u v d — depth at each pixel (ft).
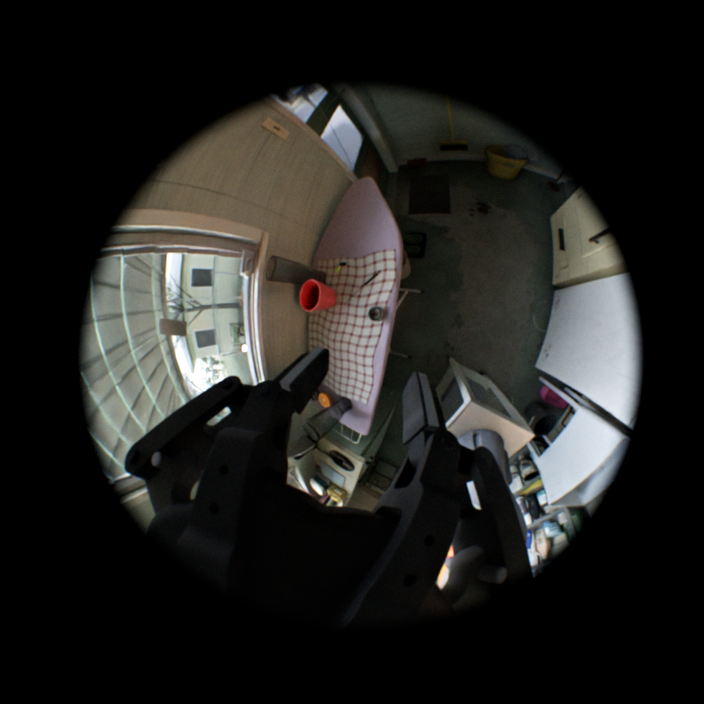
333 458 2.423
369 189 0.832
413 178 1.983
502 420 0.985
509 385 2.455
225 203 0.408
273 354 1.598
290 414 0.173
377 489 4.085
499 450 0.846
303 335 1.969
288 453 2.024
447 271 2.766
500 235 1.605
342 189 1.291
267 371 1.573
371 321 1.281
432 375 3.710
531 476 1.298
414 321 3.636
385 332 1.240
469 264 2.391
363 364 1.456
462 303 2.807
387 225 0.920
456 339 3.125
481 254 2.117
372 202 0.886
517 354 2.217
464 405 1.309
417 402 0.184
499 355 2.531
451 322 3.094
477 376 2.461
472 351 2.946
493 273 2.113
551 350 1.348
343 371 1.632
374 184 0.787
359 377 1.528
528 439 0.766
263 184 0.533
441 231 2.438
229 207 0.463
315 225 1.350
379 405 3.649
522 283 1.719
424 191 2.079
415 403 0.190
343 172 1.070
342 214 1.089
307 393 0.209
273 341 1.547
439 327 3.303
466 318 2.849
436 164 1.362
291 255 1.310
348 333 1.461
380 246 1.026
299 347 1.968
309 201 1.062
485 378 2.380
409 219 2.725
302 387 0.186
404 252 2.583
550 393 1.625
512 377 2.380
